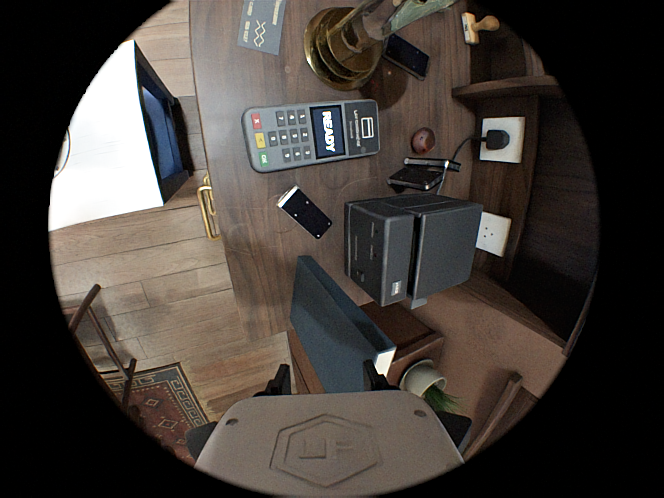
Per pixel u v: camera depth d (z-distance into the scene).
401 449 0.073
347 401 0.107
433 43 0.388
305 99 0.333
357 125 0.344
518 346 0.532
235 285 0.371
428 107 0.423
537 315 0.382
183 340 1.176
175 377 1.207
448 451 0.069
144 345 1.095
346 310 0.263
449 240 0.355
